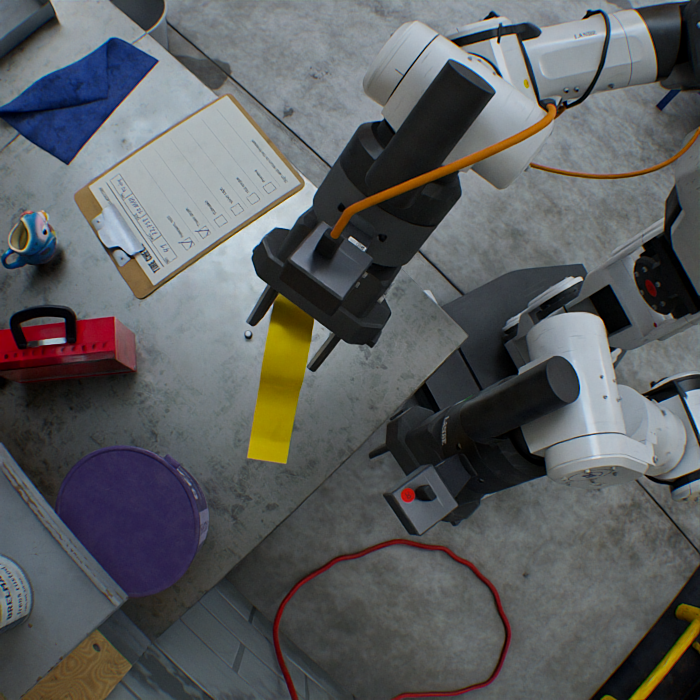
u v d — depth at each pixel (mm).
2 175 922
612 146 2074
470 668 1685
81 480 715
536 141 366
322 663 1653
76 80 941
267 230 943
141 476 724
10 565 435
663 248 817
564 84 590
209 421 881
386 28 2081
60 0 1002
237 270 927
